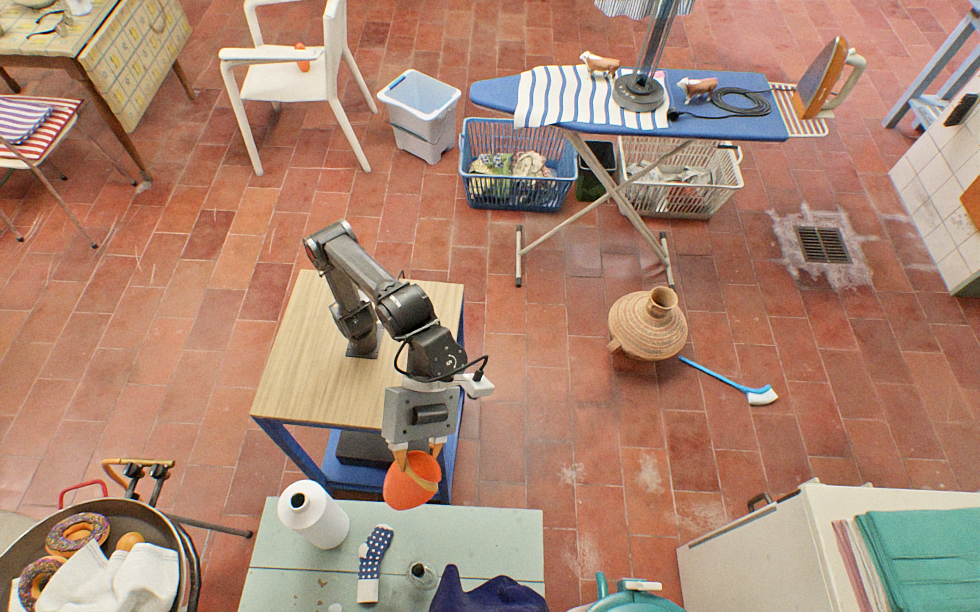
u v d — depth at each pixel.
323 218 2.600
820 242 2.581
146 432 2.013
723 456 2.007
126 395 2.091
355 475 1.795
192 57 3.278
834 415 2.104
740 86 1.795
